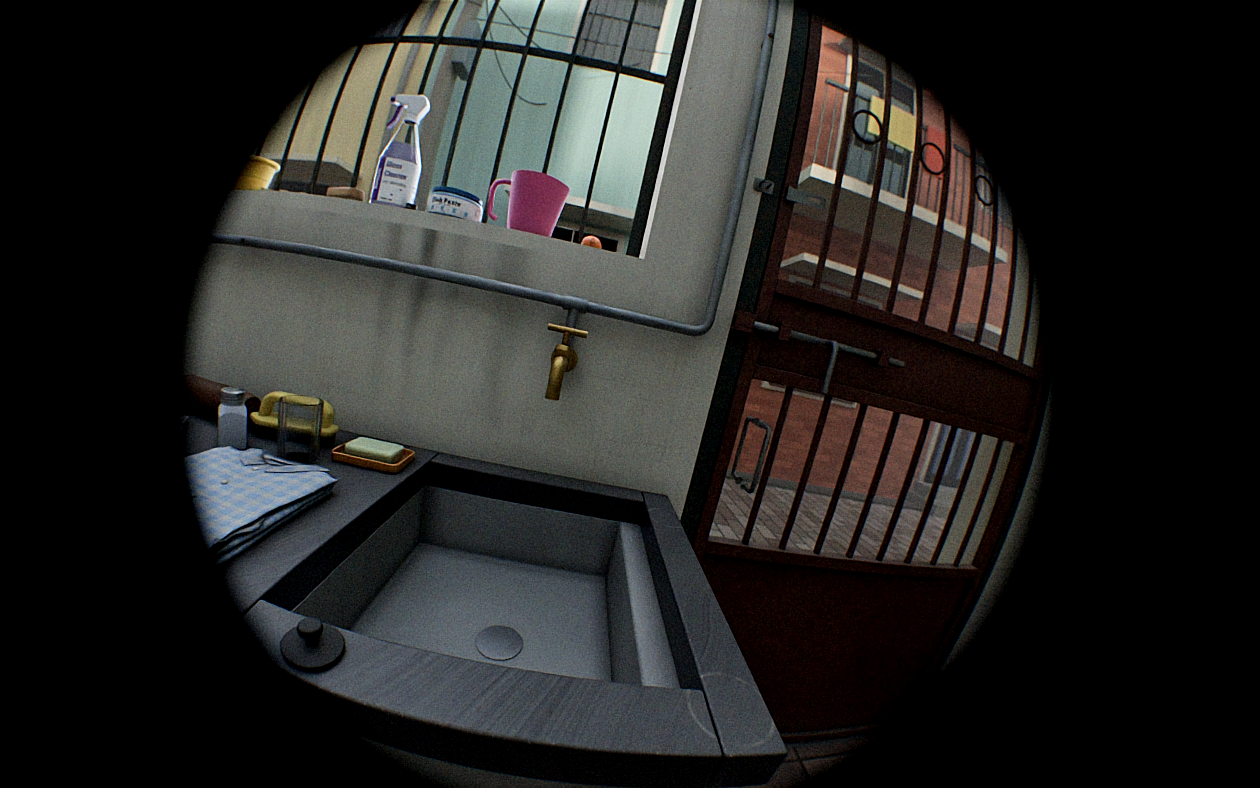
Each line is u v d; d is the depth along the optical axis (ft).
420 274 2.213
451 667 0.958
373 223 2.262
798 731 3.161
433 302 2.361
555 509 2.419
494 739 0.794
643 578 1.877
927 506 2.858
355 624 1.608
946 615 3.076
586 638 1.930
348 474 1.868
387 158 2.318
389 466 1.985
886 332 2.622
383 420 2.450
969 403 2.754
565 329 2.113
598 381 2.498
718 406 2.571
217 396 1.921
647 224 2.708
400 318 2.362
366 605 1.719
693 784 0.857
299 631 0.816
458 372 2.435
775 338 2.474
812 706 3.115
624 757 0.823
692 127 2.293
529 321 2.415
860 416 2.686
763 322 2.512
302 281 2.281
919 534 2.880
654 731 0.896
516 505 2.384
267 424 1.943
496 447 2.522
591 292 2.411
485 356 2.430
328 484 1.576
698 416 2.573
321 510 1.497
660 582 1.743
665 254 2.404
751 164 2.348
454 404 2.463
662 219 2.370
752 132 2.193
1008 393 2.772
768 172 2.362
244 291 2.257
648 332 2.470
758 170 2.357
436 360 2.415
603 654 1.843
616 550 2.321
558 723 0.869
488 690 0.917
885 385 2.681
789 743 3.176
